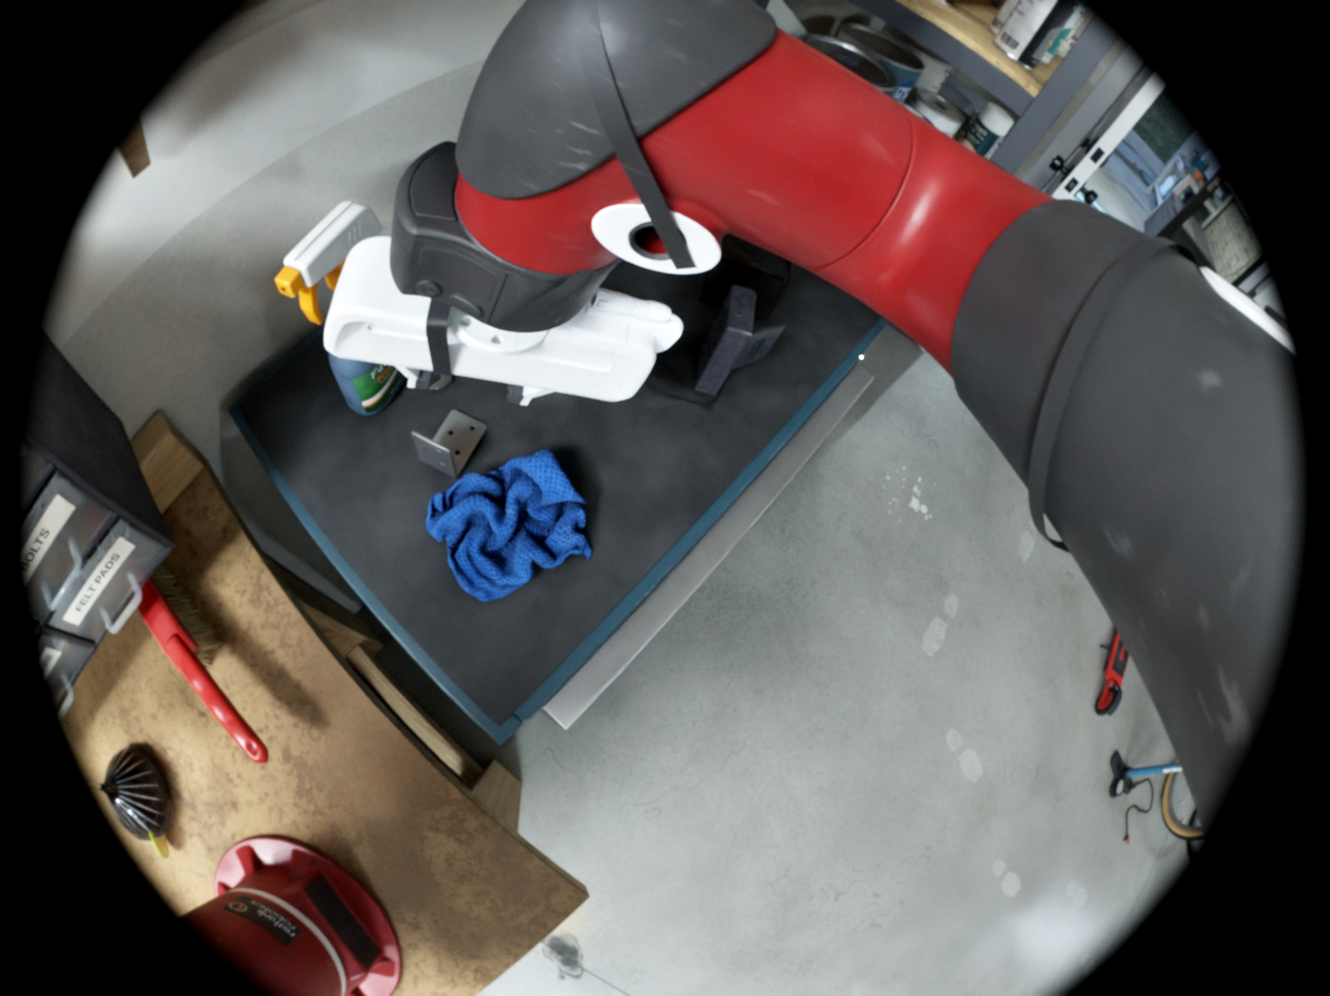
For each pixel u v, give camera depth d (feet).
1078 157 4.315
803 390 2.095
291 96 1.024
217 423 1.692
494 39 1.422
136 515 0.963
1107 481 0.313
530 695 1.548
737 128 0.493
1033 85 1.457
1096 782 5.066
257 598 1.524
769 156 0.520
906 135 0.541
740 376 2.054
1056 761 5.063
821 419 2.339
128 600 1.048
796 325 2.204
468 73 1.483
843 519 5.502
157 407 1.351
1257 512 0.183
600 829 4.068
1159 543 0.261
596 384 1.203
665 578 1.970
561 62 0.423
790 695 4.788
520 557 1.573
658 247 0.702
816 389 2.111
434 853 1.389
